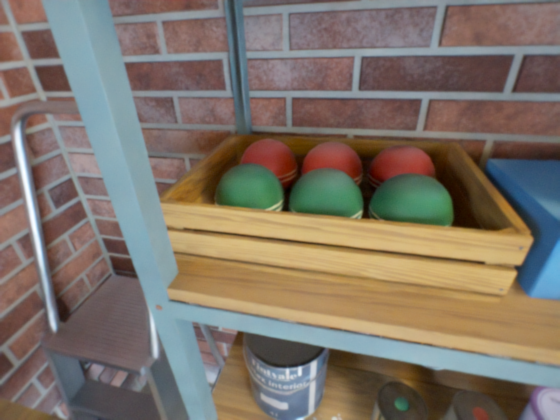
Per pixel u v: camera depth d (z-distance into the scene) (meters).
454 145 0.512
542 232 0.326
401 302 0.353
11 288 0.728
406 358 0.341
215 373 1.247
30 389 0.795
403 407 0.531
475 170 0.424
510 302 0.346
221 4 0.567
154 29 0.611
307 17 0.539
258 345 0.550
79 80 0.262
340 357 0.720
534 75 0.501
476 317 0.330
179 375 0.490
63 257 0.863
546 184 0.370
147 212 0.336
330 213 0.381
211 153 0.524
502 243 0.303
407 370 0.685
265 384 0.557
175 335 0.432
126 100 0.289
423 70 0.537
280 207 0.435
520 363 0.305
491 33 0.487
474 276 0.329
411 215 0.357
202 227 0.388
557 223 0.306
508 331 0.314
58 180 0.834
